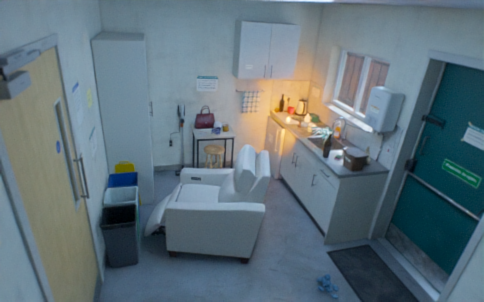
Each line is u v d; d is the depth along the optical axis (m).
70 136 1.996
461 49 2.280
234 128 4.547
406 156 2.999
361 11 3.356
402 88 2.864
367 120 3.070
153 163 4.434
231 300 2.607
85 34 2.617
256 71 3.924
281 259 3.084
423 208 2.932
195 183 3.348
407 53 2.781
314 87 4.433
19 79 1.164
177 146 4.420
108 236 2.628
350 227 3.308
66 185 1.842
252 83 4.311
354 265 3.063
